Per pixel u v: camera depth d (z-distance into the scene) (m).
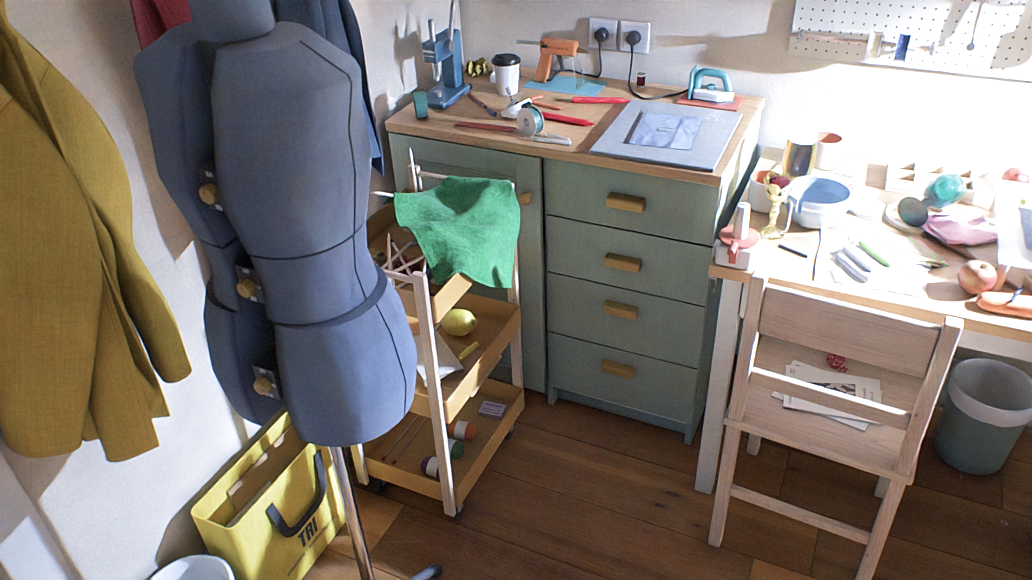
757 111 2.082
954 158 2.054
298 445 2.048
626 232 2.007
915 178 1.975
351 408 1.205
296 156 0.987
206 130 1.037
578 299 2.194
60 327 1.240
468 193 1.980
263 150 0.978
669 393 2.239
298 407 1.211
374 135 1.885
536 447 2.355
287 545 1.915
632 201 1.927
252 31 0.980
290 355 1.163
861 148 2.141
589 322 2.222
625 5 2.202
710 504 2.160
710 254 1.938
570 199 2.025
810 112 2.146
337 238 1.098
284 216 1.025
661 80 2.275
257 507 1.768
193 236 1.641
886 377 1.886
